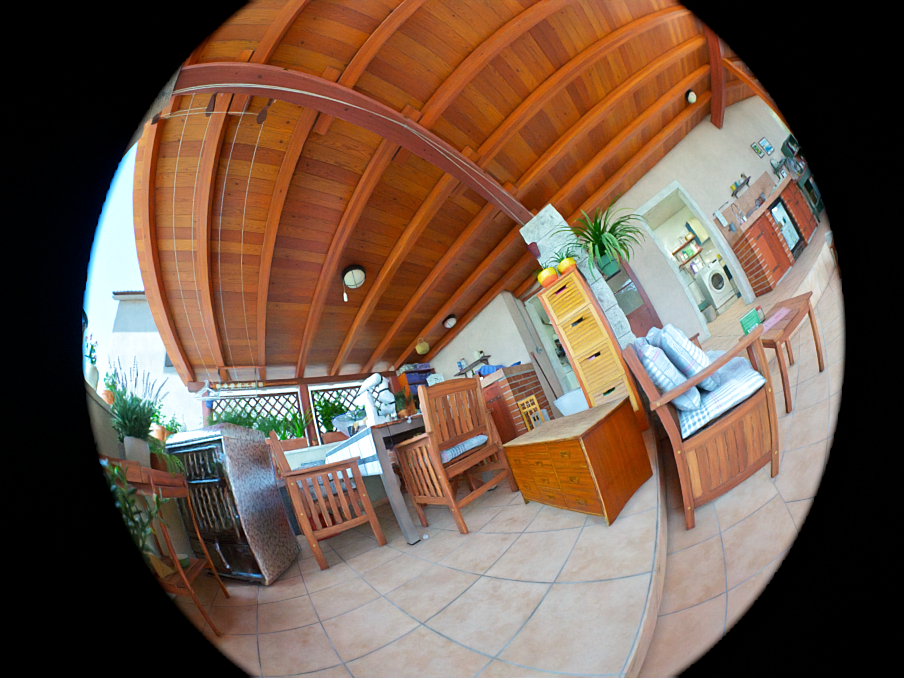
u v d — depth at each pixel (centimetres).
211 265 112.8
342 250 177.8
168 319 95.2
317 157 111.5
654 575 25.6
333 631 31.0
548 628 27.5
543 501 101.2
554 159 182.1
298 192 124.1
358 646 26.1
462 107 124.3
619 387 140.3
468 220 231.3
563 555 58.0
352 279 209.8
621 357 139.7
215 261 113.6
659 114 144.0
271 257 141.3
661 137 172.5
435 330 406.3
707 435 50.1
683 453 56.0
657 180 238.8
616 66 92.9
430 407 137.2
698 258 332.5
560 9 46.8
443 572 73.4
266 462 116.0
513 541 83.6
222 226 99.4
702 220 200.2
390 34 54.4
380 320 309.6
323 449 262.8
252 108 53.7
